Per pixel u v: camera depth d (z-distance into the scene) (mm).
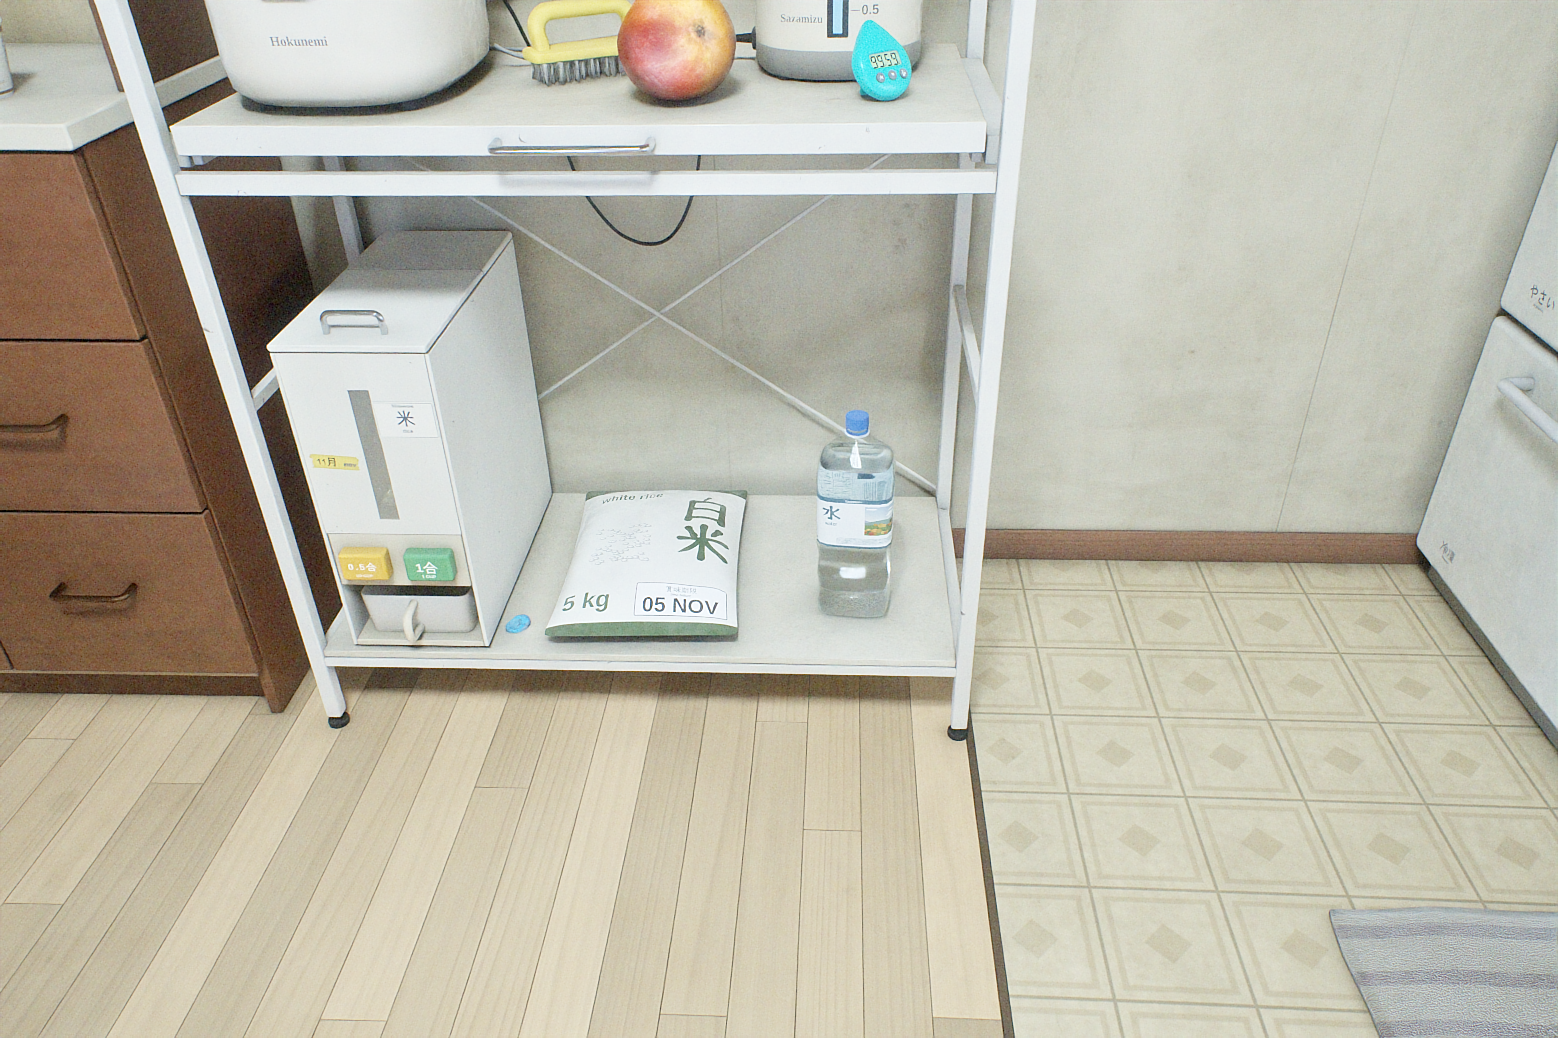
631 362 1813
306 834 1488
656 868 1427
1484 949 1299
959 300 1615
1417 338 1724
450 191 1219
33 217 1264
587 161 1643
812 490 1926
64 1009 1286
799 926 1351
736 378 1819
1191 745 1588
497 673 1748
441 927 1361
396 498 1445
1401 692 1671
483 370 1536
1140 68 1537
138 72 1168
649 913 1370
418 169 1663
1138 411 1813
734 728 1634
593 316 1773
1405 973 1274
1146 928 1339
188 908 1395
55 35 1577
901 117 1167
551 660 1572
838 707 1667
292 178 1221
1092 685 1696
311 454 1416
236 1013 1274
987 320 1263
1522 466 1585
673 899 1387
